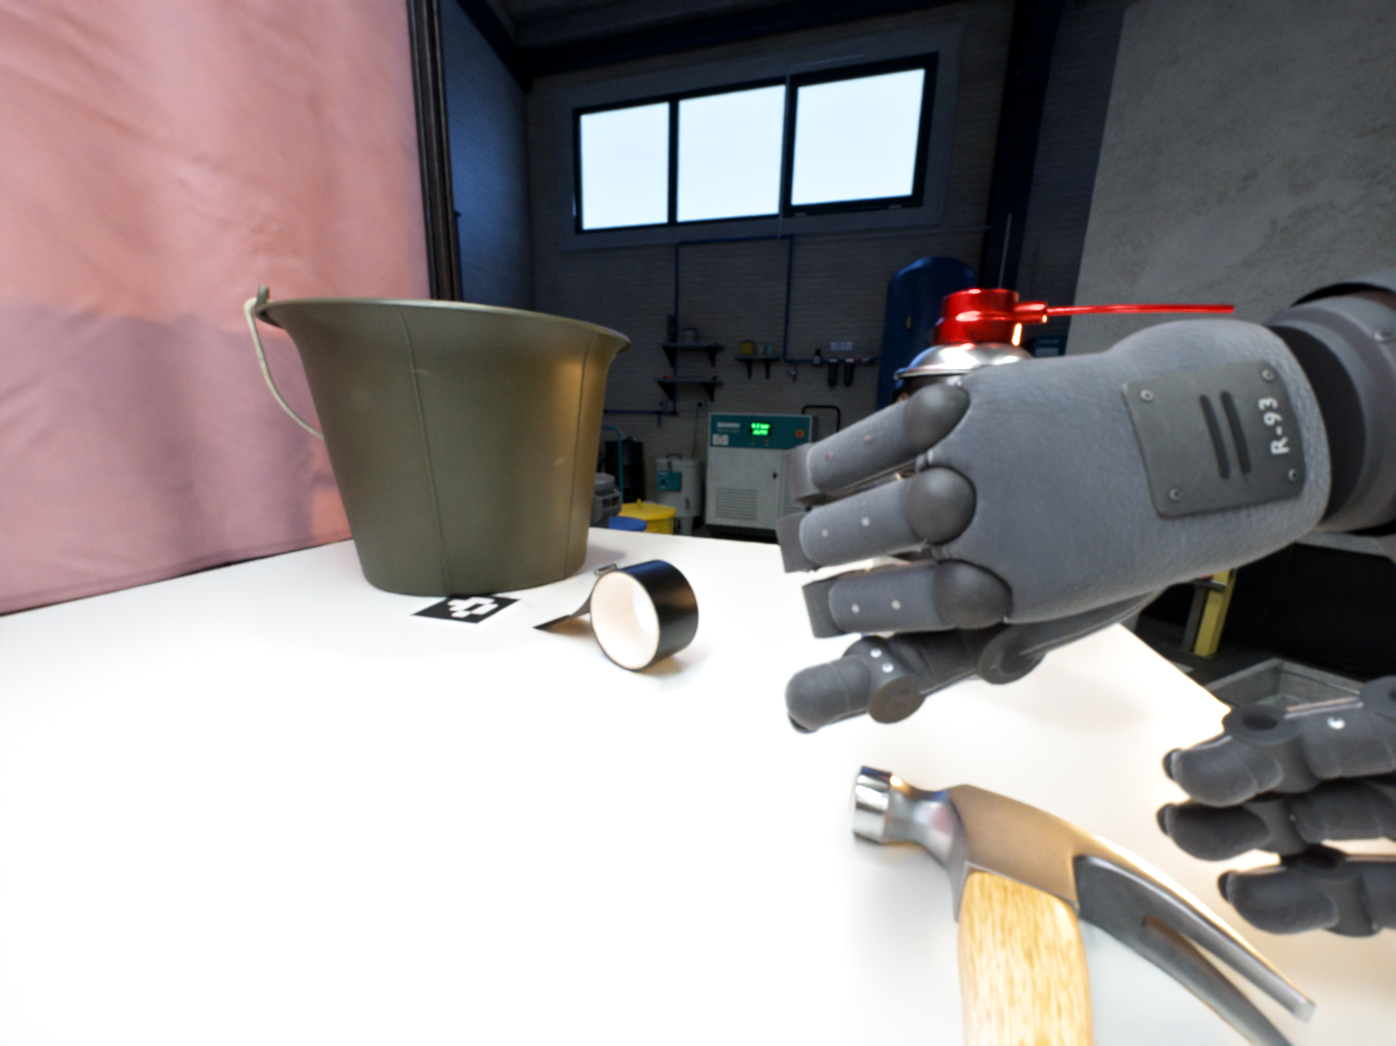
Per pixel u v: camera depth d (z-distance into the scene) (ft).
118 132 1.473
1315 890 0.453
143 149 1.530
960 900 0.565
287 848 0.648
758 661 1.192
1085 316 6.522
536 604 1.511
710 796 0.759
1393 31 4.337
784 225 14.274
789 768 0.826
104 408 1.469
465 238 13.911
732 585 1.739
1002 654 0.469
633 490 15.802
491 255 14.897
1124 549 0.405
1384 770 0.404
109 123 1.452
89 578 1.471
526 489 1.519
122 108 1.478
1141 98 5.862
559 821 0.704
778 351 15.049
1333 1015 0.494
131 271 1.519
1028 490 0.404
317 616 1.377
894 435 0.463
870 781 0.674
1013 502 0.404
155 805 0.711
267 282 1.835
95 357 1.444
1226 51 5.228
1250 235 5.173
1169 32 5.606
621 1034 0.463
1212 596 5.029
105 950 0.521
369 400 1.344
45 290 1.345
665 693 1.041
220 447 1.781
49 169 1.337
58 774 0.765
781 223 14.297
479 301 14.614
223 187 1.692
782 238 14.407
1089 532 0.402
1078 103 12.019
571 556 1.748
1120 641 1.366
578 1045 0.454
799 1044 0.459
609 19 14.224
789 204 14.168
